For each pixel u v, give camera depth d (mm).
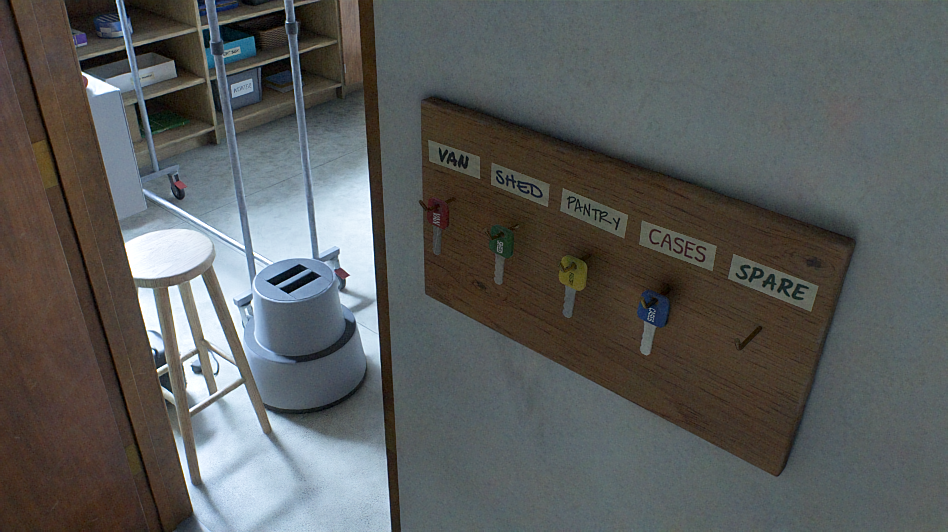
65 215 1518
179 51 3872
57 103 1419
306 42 4299
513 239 645
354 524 2056
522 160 631
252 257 2594
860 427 550
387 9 687
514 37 610
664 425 671
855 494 574
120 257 1642
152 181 3658
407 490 1008
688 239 558
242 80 4081
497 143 641
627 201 580
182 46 3836
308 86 4425
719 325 571
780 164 511
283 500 2119
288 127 4196
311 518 2070
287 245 3203
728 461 641
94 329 1656
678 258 570
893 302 499
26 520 1641
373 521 2065
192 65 3845
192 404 2422
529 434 797
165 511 1981
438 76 679
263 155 3905
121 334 1698
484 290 725
